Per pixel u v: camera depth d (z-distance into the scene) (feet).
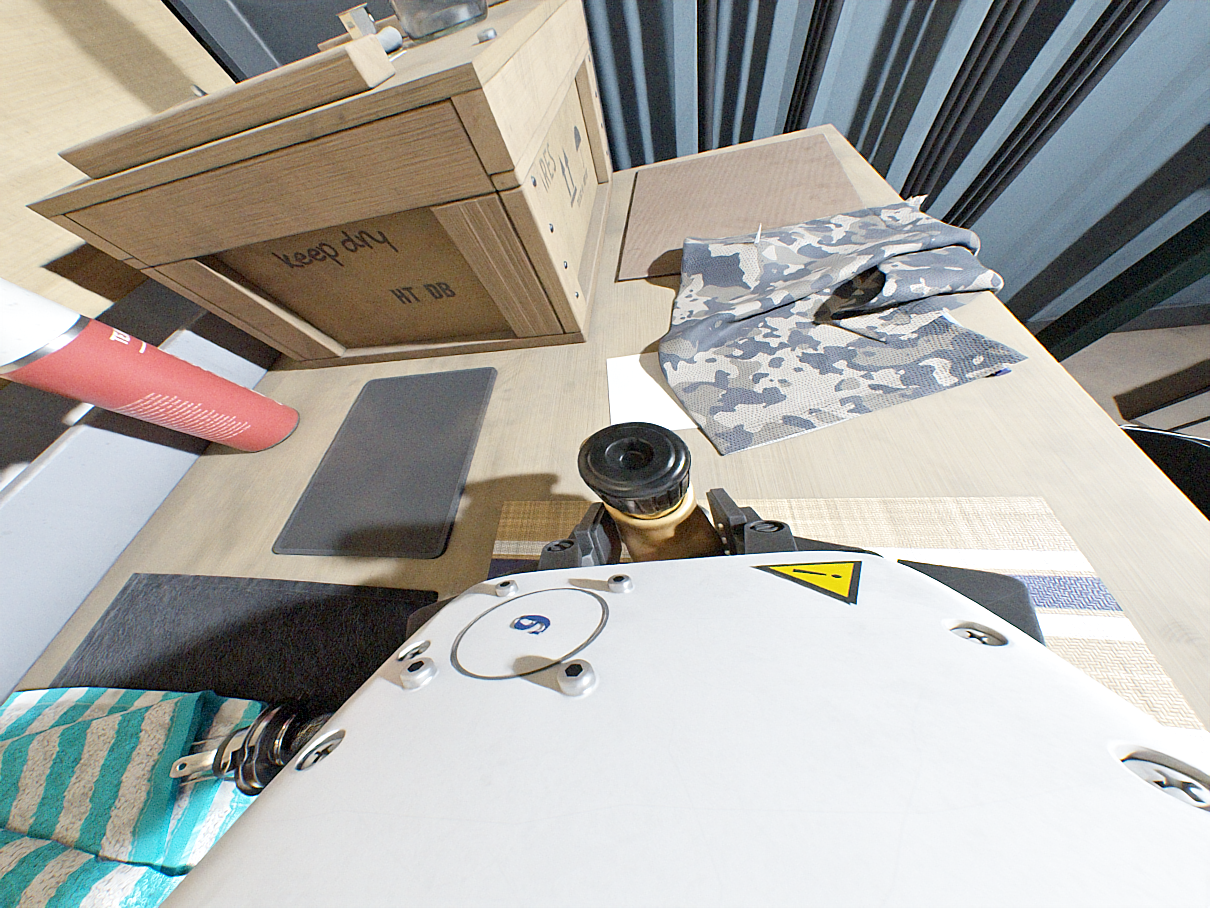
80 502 0.916
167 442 1.082
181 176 0.664
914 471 0.649
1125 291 2.559
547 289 0.866
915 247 0.871
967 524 0.579
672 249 1.211
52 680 0.801
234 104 0.581
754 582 0.210
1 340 0.645
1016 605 0.212
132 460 1.009
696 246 1.049
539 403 0.956
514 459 0.867
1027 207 2.537
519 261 0.793
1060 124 1.804
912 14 1.714
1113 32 1.567
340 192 0.672
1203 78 1.858
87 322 0.743
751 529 0.354
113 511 0.968
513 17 0.722
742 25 1.770
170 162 0.641
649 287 1.139
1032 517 0.565
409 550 0.774
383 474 0.918
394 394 1.097
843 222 1.074
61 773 0.592
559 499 0.777
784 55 1.864
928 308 0.811
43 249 0.935
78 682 0.770
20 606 0.822
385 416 1.047
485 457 0.891
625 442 0.316
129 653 0.782
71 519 0.900
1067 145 2.182
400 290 0.959
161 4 1.206
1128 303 2.584
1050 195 2.455
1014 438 0.643
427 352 1.157
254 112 0.590
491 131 0.562
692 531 0.420
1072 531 0.549
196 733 0.621
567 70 0.955
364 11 1.053
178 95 1.231
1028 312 3.444
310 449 1.056
